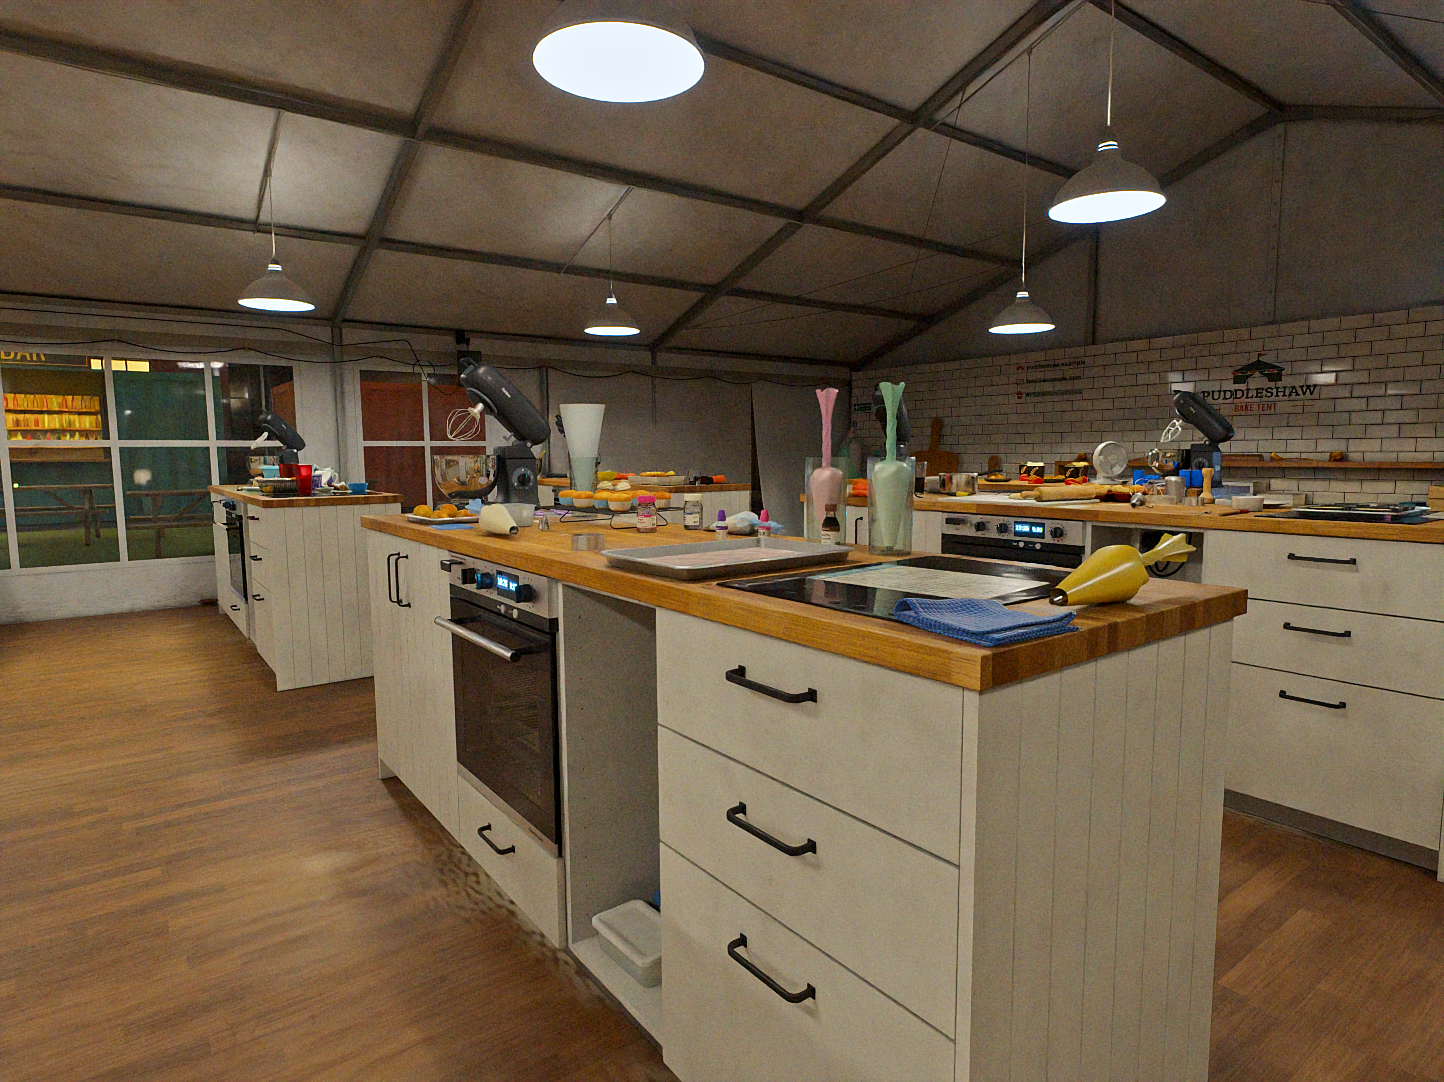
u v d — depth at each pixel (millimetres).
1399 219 5936
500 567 1848
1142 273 7402
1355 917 1977
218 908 2055
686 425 8731
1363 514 2317
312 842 2402
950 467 8881
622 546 1800
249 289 4655
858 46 4852
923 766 907
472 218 5708
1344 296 6227
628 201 5900
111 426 5853
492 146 4996
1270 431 6529
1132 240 7452
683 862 1318
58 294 5600
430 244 5919
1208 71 5708
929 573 1337
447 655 2190
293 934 1941
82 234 5053
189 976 1787
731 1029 1241
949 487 3806
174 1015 1663
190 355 6101
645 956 1577
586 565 1499
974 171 6461
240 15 3822
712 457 8964
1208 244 6955
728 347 8906
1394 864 2227
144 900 2095
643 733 1798
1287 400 6425
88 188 4696
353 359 6779
